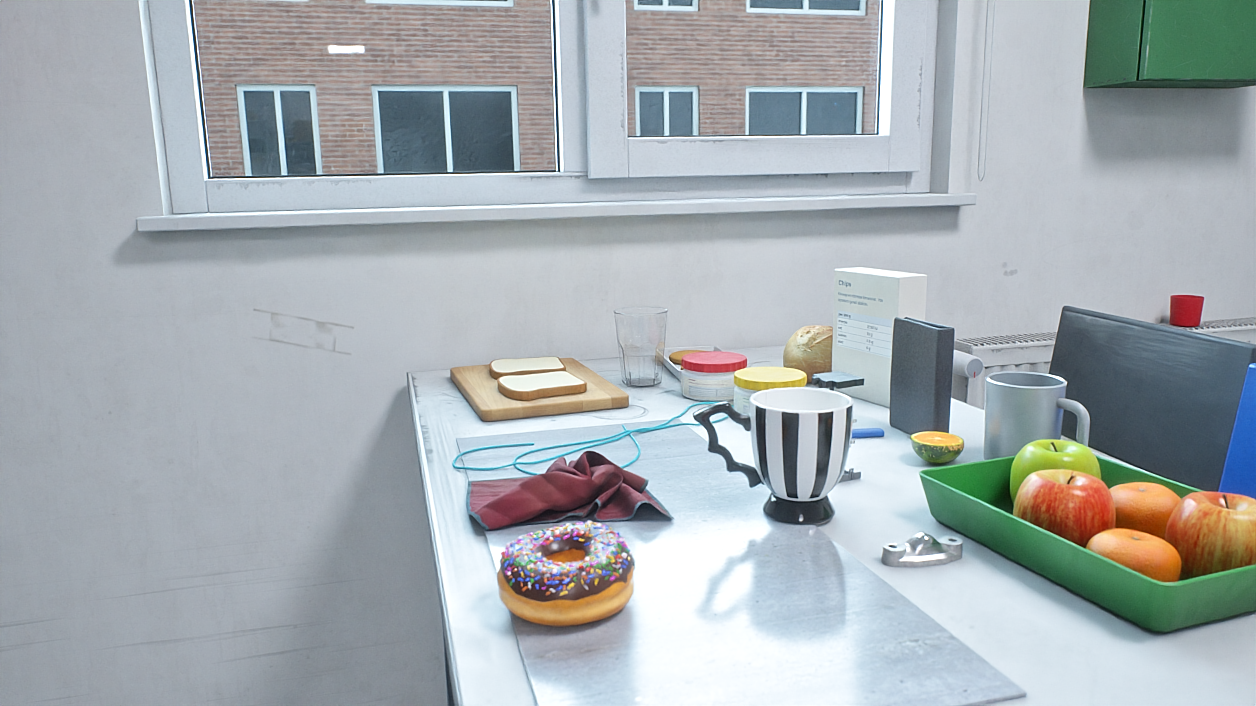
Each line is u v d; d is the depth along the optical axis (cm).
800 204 162.8
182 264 143.6
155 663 154.3
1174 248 191.4
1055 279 185.4
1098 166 182.9
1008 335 180.6
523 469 98.6
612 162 161.1
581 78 159.7
